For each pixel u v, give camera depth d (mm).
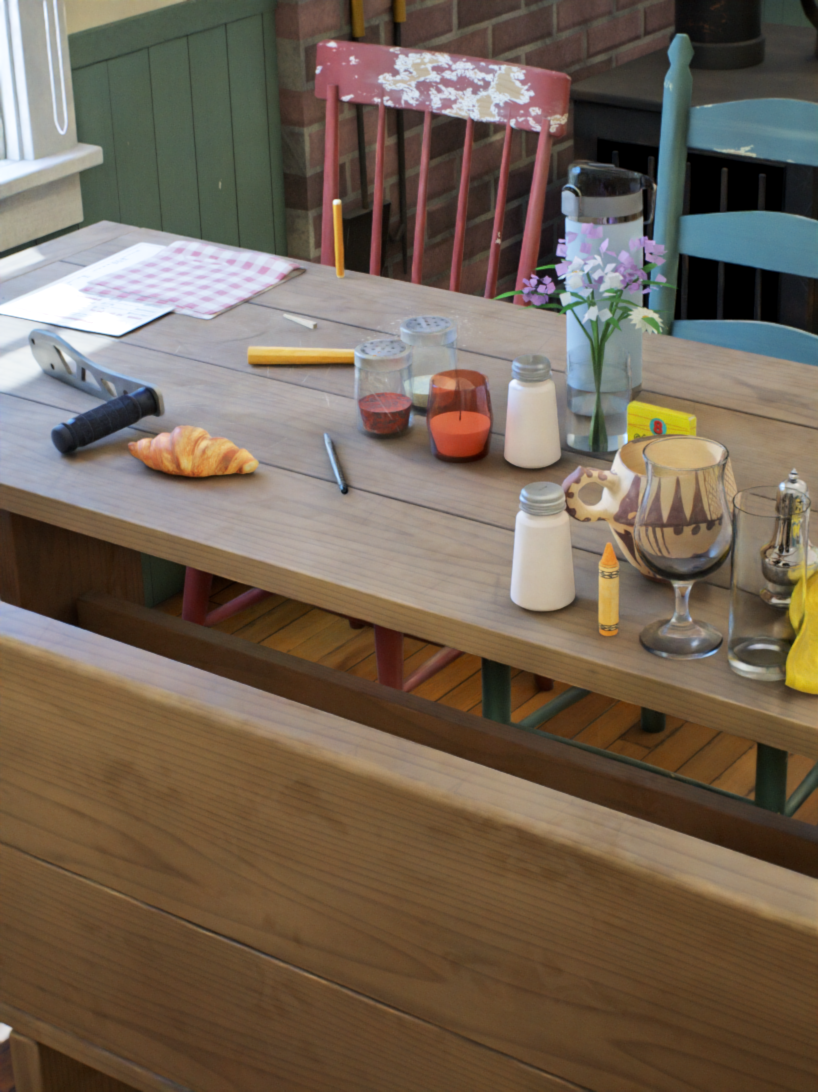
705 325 2985
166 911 1747
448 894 1512
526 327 2656
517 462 2275
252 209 3671
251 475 2287
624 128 3836
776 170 3689
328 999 1670
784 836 2302
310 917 1626
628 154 3846
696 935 1383
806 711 1822
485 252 4172
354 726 1514
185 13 3421
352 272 2858
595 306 2234
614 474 1998
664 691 1878
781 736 1823
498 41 4048
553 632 1959
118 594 2899
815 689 1839
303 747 1508
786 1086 1409
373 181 3838
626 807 2415
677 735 3271
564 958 1474
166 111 3448
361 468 2294
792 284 3754
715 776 3166
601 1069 1514
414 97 3199
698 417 2391
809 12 3891
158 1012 1832
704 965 1394
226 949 1718
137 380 2411
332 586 2064
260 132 3642
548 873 1437
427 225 3999
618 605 1943
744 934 1338
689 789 2381
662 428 2157
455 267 3212
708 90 3812
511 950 1504
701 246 2958
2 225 3196
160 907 1743
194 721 1561
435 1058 1627
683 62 2897
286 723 1526
